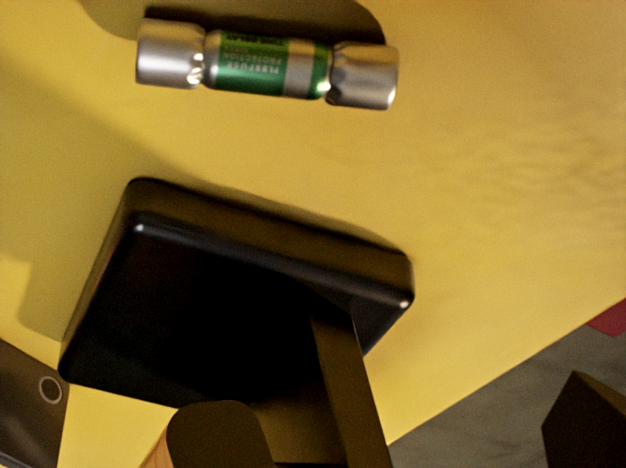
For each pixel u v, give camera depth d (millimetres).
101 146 225
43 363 303
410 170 224
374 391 302
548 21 189
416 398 303
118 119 218
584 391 115
